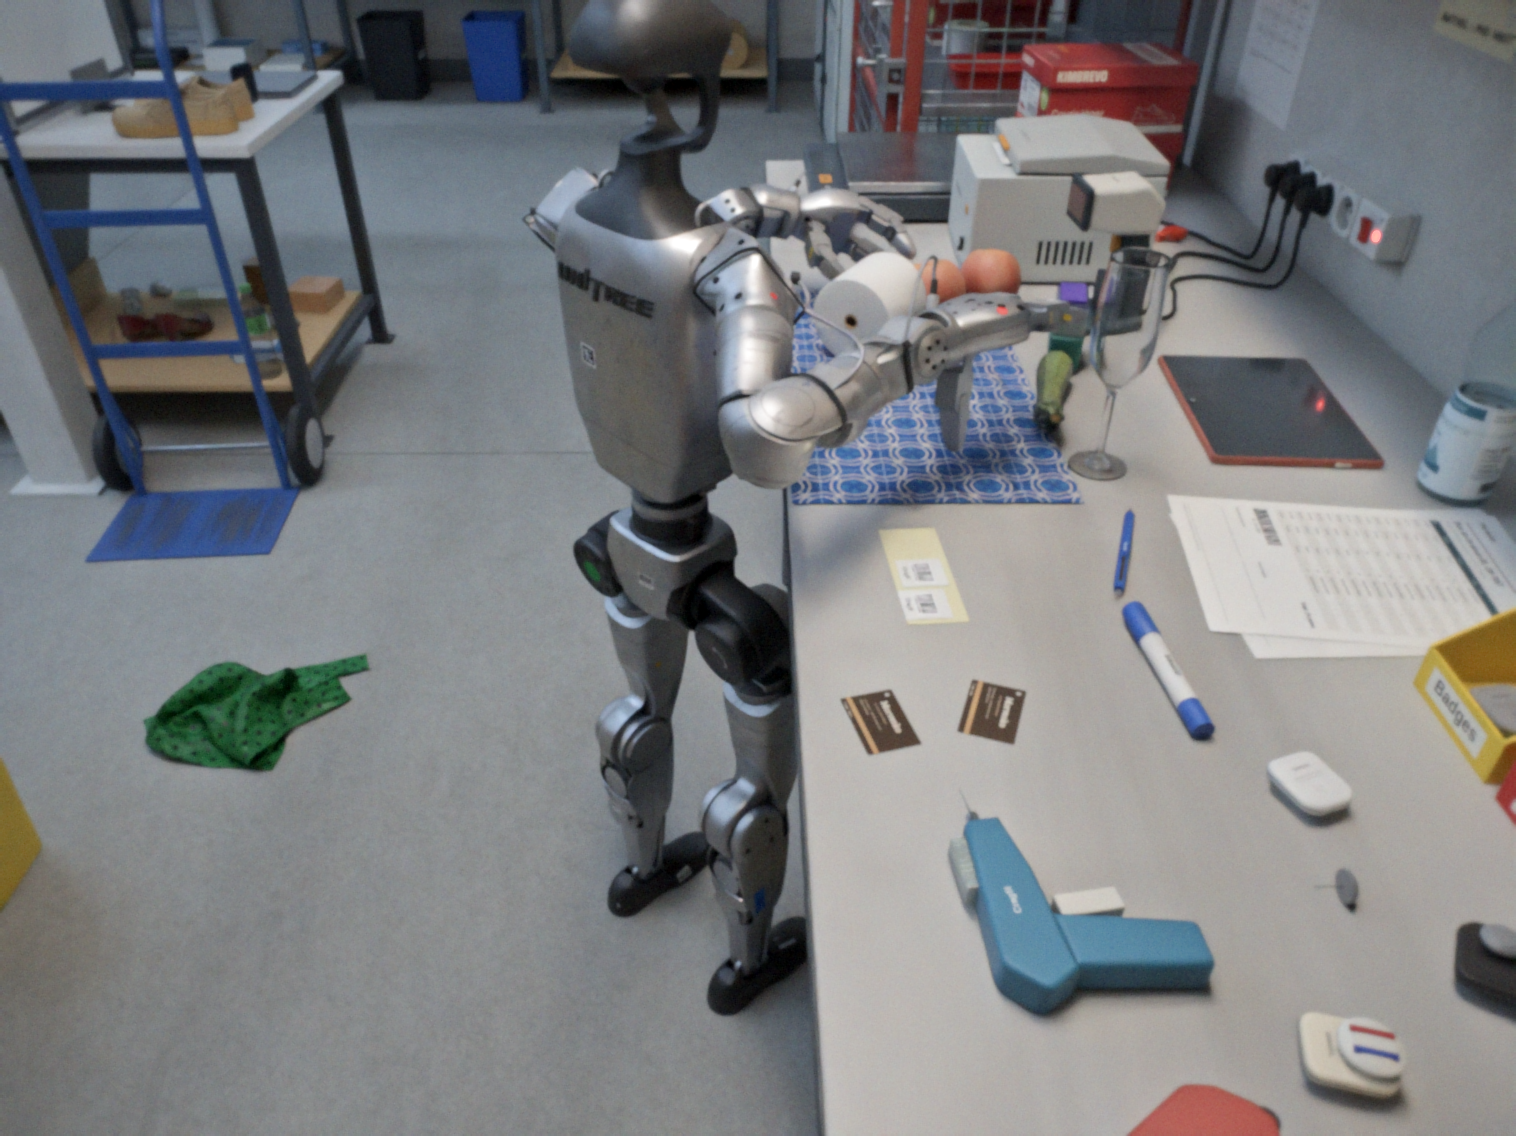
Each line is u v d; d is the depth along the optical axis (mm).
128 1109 1509
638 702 1563
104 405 2609
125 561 2546
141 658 2270
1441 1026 625
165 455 2937
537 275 3970
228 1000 1642
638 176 1024
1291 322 1413
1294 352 1341
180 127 2269
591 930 1740
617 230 1034
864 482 1094
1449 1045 616
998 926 645
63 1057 1569
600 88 6260
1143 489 1088
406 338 3535
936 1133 576
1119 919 652
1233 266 1571
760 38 6280
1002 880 672
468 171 4984
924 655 885
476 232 4335
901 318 991
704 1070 1554
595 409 1183
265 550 2568
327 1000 1642
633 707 1560
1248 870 713
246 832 1900
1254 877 709
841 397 893
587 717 2129
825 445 937
